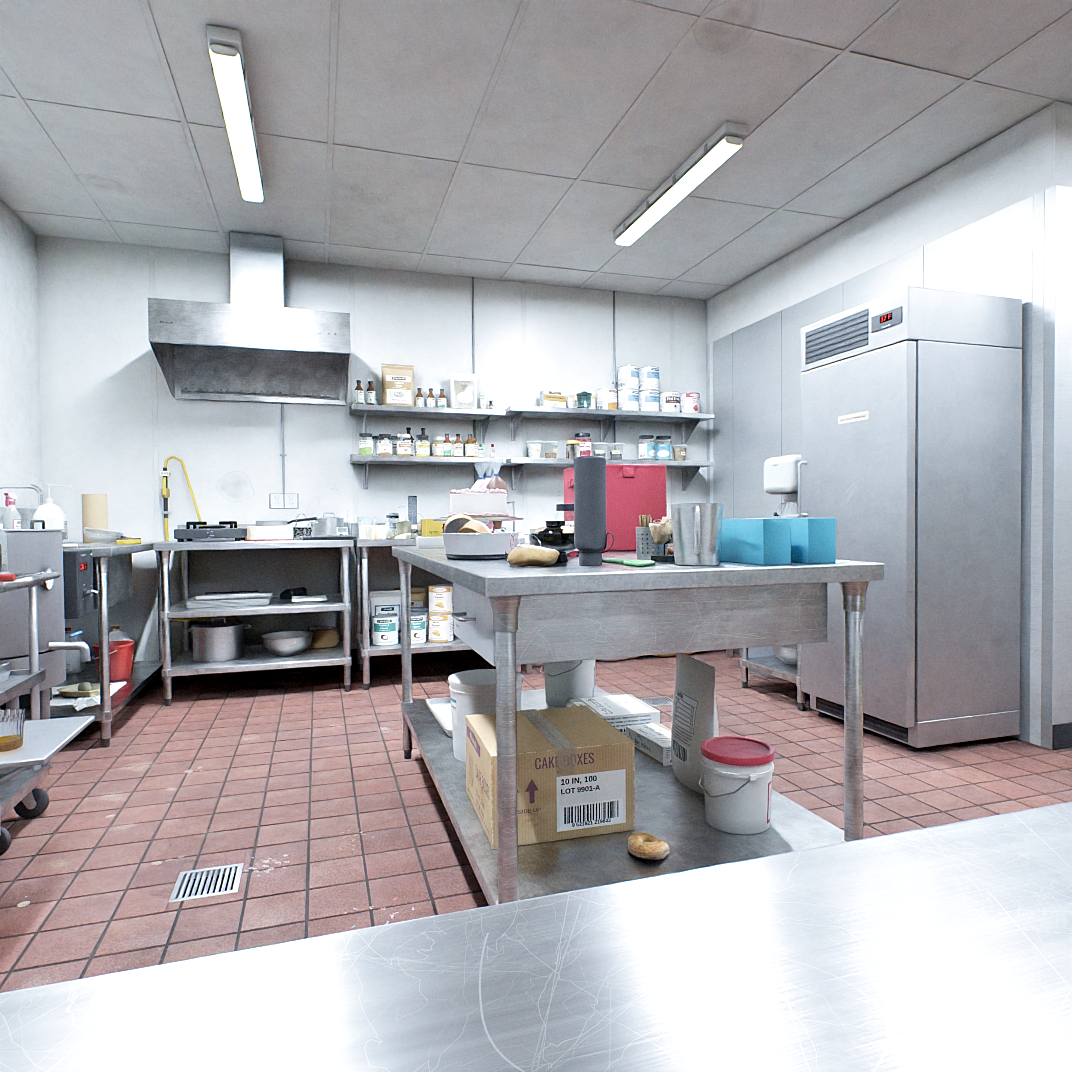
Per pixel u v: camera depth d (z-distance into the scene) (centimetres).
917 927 18.0
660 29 251.0
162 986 16.0
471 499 224.3
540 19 245.3
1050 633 301.6
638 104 295.3
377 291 485.2
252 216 400.8
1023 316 310.8
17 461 392.2
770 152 336.0
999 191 321.2
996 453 306.3
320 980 16.1
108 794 262.2
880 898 19.4
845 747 164.7
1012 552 310.2
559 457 527.5
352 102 292.8
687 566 155.7
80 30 248.7
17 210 390.3
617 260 474.3
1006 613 309.8
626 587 141.6
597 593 148.9
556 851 162.4
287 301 467.7
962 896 19.4
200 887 194.5
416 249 451.6
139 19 243.5
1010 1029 14.4
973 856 21.7
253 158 320.3
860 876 20.6
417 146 327.6
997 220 321.9
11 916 180.7
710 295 550.5
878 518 307.1
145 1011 15.2
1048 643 302.5
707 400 562.4
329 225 412.8
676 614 154.7
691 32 251.9
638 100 292.5
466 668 480.0
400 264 477.6
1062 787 259.9
